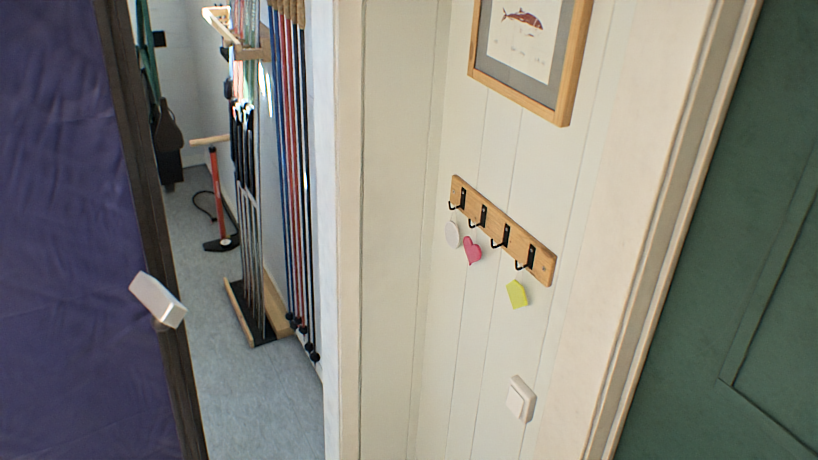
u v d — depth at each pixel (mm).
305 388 2477
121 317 957
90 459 1043
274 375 2528
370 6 1032
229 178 3495
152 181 833
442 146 1251
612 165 829
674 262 846
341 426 1492
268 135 2502
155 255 887
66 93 772
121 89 759
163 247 887
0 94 732
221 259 3204
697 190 788
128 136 789
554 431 1080
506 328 1173
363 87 1098
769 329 749
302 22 1711
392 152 1199
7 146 761
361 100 1107
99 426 1025
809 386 718
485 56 1030
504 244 1094
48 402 952
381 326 1416
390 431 1626
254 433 2276
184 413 839
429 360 1525
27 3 708
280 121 2299
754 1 666
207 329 2744
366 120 1133
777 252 715
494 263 1165
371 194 1220
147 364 1020
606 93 827
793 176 685
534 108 936
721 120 741
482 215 1140
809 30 639
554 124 903
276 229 2712
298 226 2182
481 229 1157
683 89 706
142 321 976
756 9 673
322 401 2424
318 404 2410
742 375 797
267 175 2658
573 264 960
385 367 1492
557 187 956
